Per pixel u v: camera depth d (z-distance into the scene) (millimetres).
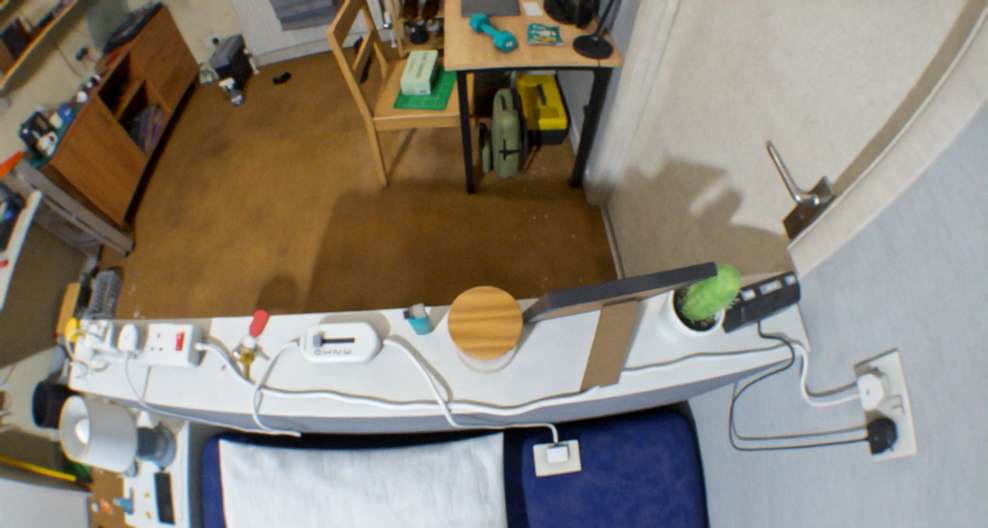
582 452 823
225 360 473
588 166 1771
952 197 232
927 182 268
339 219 1759
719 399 801
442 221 1750
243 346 493
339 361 473
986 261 186
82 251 1490
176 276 1617
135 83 1655
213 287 1593
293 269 1639
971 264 209
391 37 2360
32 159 1045
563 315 489
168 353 450
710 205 925
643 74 1127
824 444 429
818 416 476
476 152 1940
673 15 911
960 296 226
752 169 732
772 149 589
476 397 472
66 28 1096
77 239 1426
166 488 707
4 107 773
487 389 477
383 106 1473
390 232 1725
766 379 630
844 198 423
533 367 489
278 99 2204
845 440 404
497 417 581
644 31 988
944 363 243
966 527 133
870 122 393
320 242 1703
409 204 1794
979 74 146
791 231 621
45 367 1129
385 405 458
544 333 510
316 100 2173
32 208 893
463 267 1646
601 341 406
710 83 832
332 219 1760
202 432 867
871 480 331
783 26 531
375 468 708
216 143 2045
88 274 1485
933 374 259
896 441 296
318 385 474
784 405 569
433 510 656
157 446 705
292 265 1649
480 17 1185
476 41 1212
